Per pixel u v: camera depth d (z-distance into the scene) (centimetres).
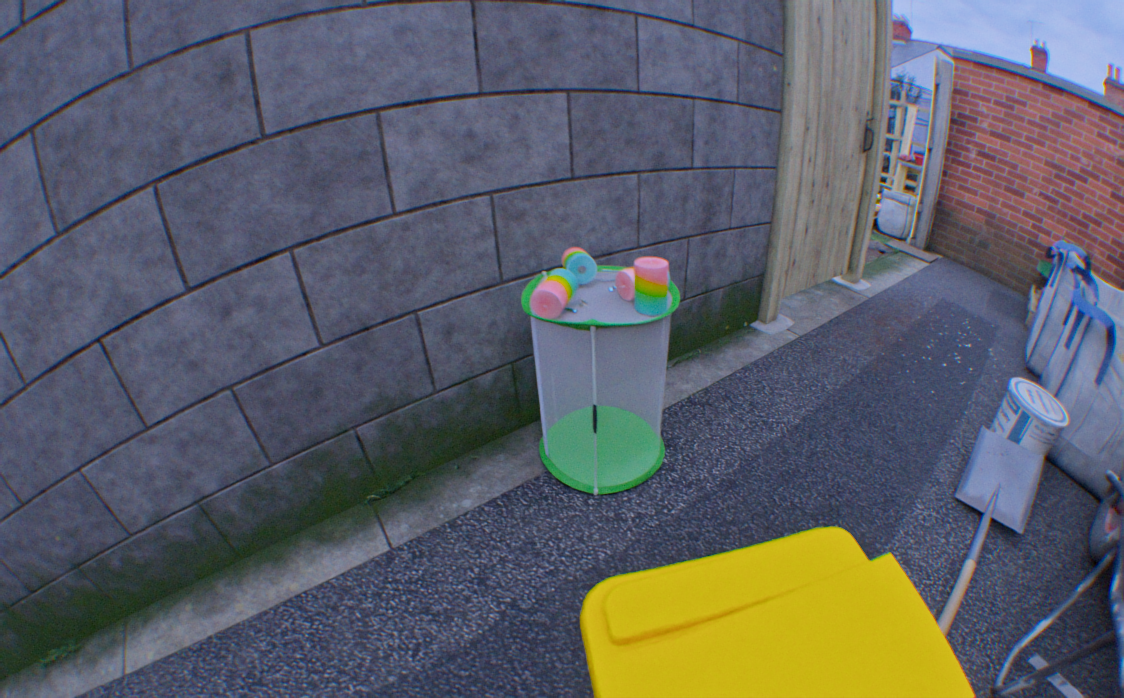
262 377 79.9
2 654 45.5
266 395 82.2
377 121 67.7
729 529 98.9
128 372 59.6
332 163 67.2
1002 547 80.7
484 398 118.8
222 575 91.0
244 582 90.0
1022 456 89.8
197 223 57.0
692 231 131.0
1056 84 124.5
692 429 127.7
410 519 106.5
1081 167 144.1
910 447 114.6
